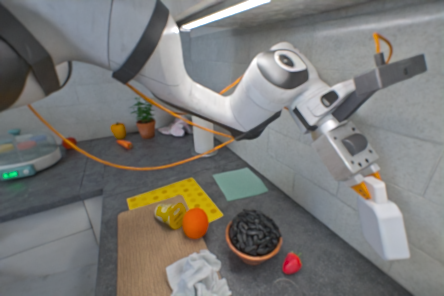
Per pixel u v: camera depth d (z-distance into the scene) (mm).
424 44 350
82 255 880
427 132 366
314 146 387
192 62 1365
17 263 777
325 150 368
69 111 1168
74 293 560
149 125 1214
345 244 548
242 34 803
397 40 379
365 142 355
